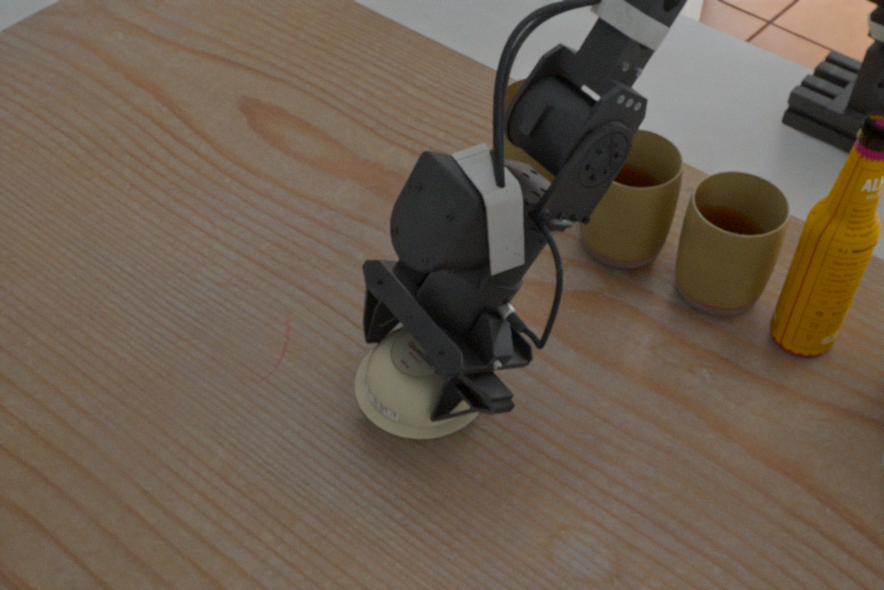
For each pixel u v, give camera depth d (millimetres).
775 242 872
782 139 1098
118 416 864
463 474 830
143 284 958
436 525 801
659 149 952
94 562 779
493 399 769
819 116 1080
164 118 1112
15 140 1087
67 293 951
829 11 2830
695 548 789
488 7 1251
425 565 779
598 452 844
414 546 789
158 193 1037
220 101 1131
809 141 1096
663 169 961
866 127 754
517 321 772
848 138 1074
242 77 1158
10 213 1017
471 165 710
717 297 912
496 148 667
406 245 717
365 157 1074
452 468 834
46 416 863
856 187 783
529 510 809
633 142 958
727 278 892
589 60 716
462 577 773
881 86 1011
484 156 717
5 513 805
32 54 1183
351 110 1122
